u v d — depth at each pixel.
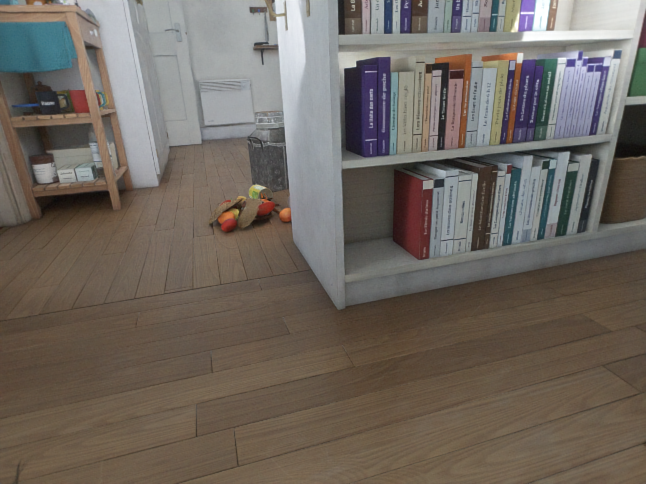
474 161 1.045
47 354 0.866
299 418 0.669
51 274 1.254
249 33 4.165
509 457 0.583
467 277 1.075
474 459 0.582
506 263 1.097
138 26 2.334
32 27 1.560
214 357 0.830
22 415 0.702
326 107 0.840
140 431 0.658
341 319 0.942
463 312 0.947
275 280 1.147
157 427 0.664
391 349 0.829
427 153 0.906
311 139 0.991
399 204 1.074
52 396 0.744
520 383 0.721
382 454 0.597
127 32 2.061
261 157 2.072
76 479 0.581
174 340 0.893
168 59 3.729
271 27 4.204
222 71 4.214
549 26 0.898
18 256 1.409
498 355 0.796
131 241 1.500
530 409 0.664
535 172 1.023
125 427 0.667
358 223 1.131
